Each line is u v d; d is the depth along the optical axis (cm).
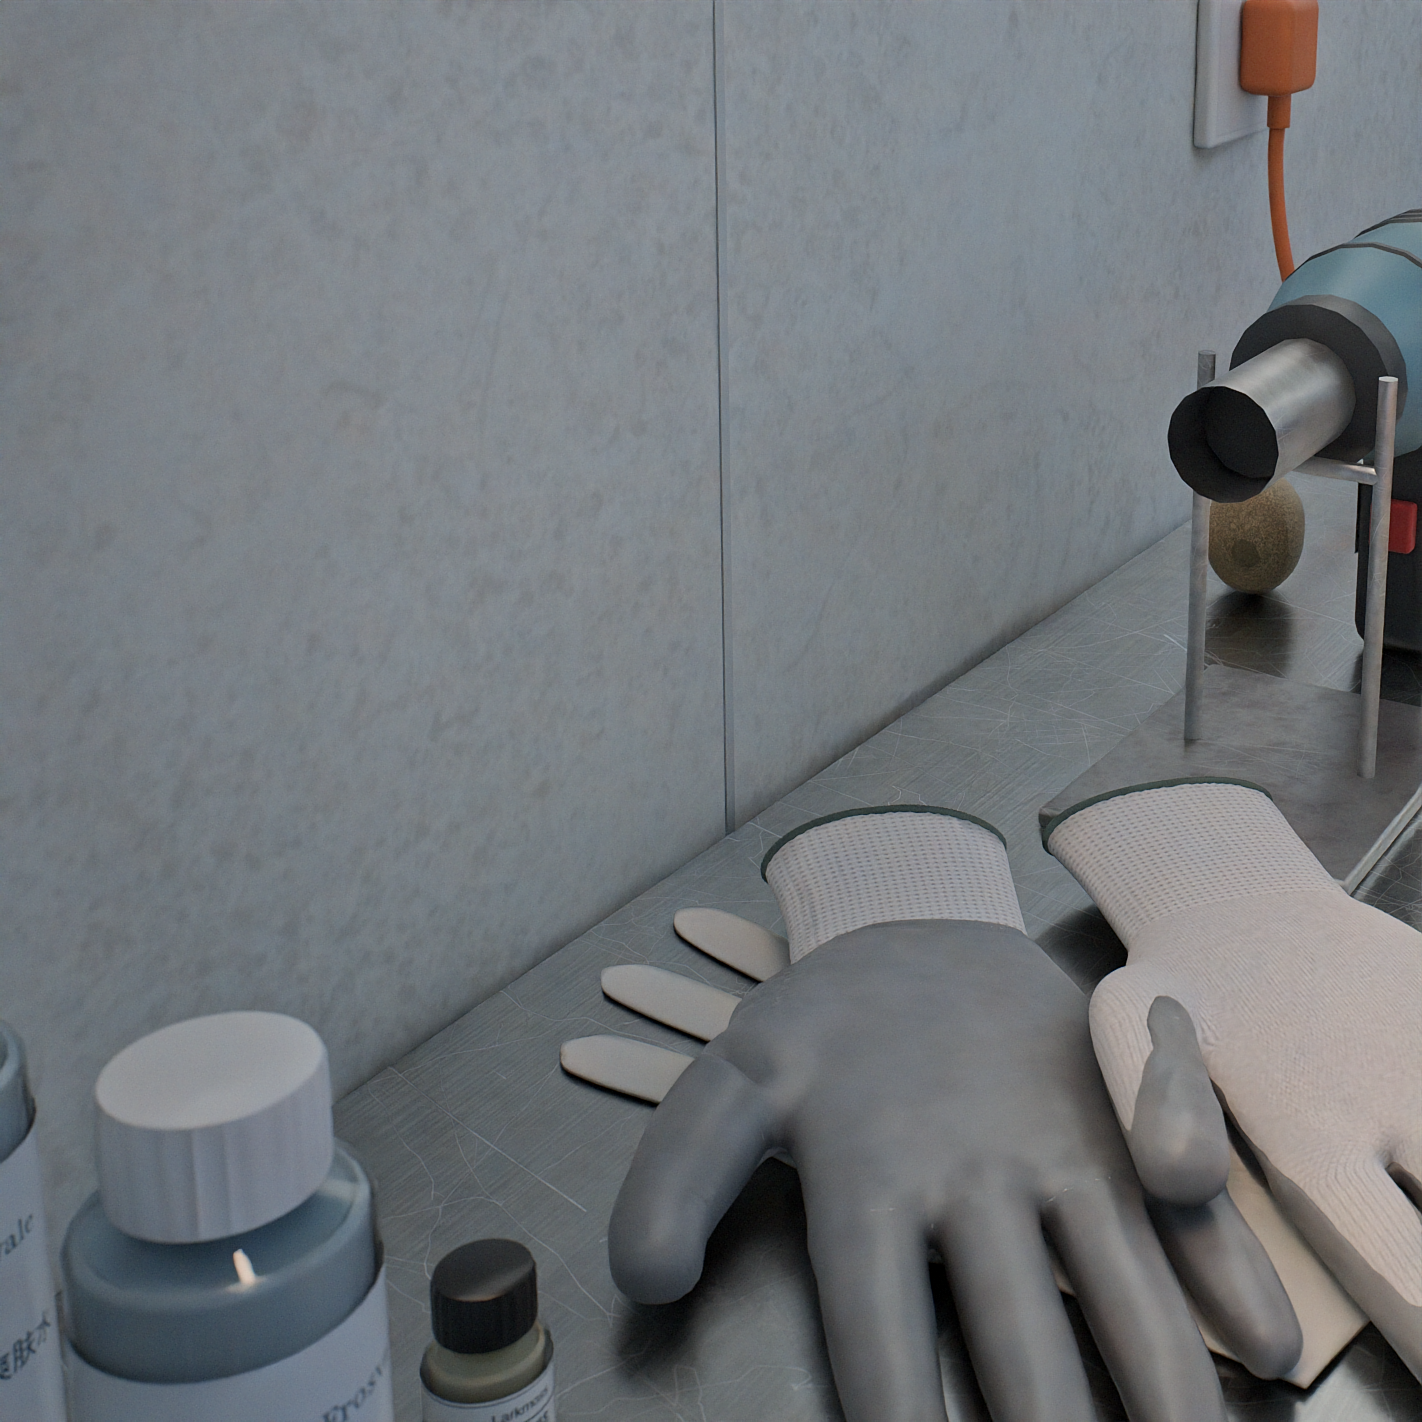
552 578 58.2
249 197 47.3
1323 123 106.9
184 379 46.3
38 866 44.6
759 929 59.5
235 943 49.6
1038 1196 46.2
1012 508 81.9
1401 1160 48.4
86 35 43.1
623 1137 50.6
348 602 51.5
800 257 66.9
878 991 52.0
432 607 54.1
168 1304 28.4
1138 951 55.0
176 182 45.5
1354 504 97.4
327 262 49.6
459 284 53.5
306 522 50.0
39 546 43.6
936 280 74.6
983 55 75.6
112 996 46.7
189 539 47.0
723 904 61.1
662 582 62.6
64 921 45.3
